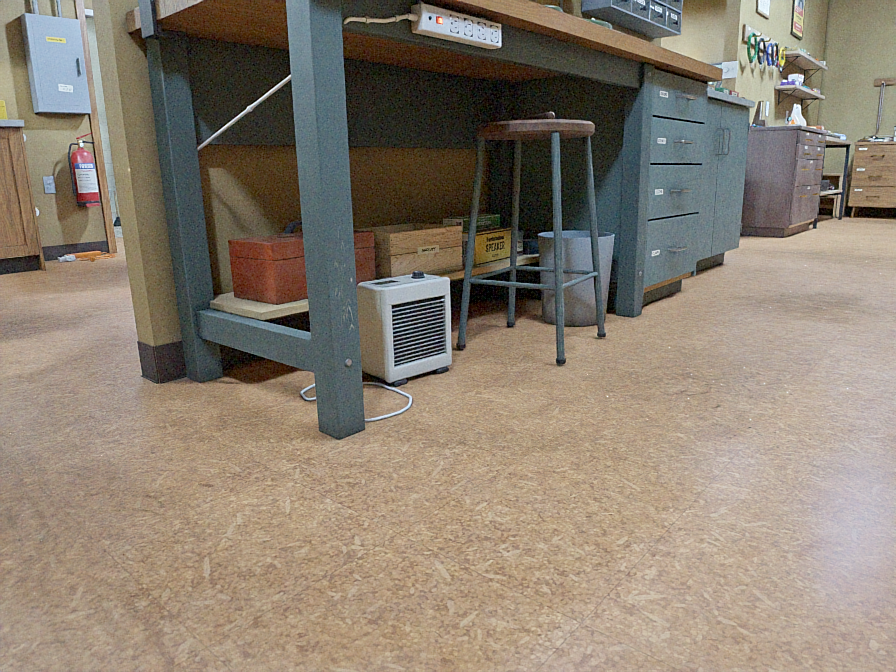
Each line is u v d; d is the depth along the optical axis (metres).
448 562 0.842
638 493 1.010
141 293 1.572
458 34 1.293
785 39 5.408
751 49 4.740
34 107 4.064
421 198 2.243
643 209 2.140
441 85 2.162
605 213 2.272
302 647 0.691
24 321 2.378
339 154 1.133
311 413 1.385
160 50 1.398
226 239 1.694
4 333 2.191
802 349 1.784
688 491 1.011
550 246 2.059
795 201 4.591
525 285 1.707
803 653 0.659
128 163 1.471
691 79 2.391
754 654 0.662
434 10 1.230
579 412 1.358
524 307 2.419
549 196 2.411
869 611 0.718
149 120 1.489
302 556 0.861
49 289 3.098
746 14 4.549
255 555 0.864
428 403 1.431
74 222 4.392
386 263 1.798
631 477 1.064
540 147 2.391
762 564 0.816
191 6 1.224
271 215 1.789
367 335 1.566
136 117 1.465
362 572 0.824
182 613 0.747
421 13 1.209
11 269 3.712
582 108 2.244
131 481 1.083
